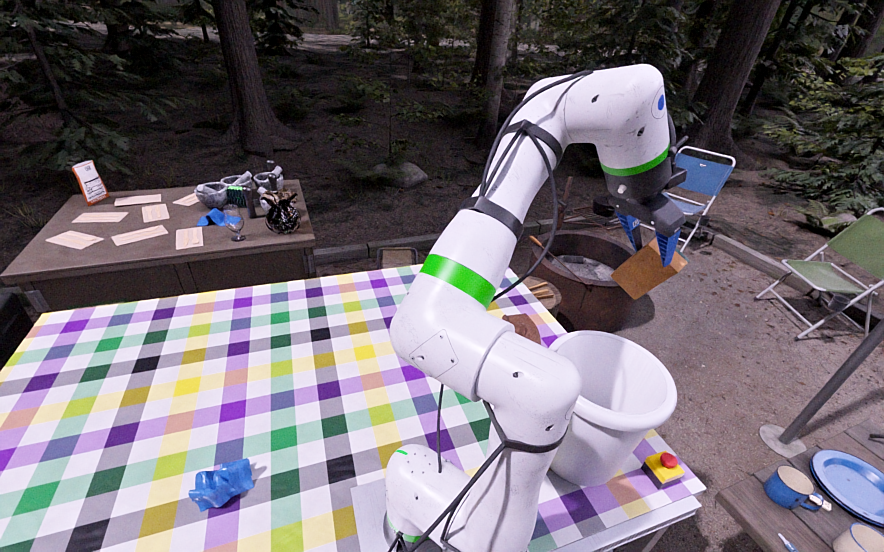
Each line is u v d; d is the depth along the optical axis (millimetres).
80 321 1480
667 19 5393
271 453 1092
